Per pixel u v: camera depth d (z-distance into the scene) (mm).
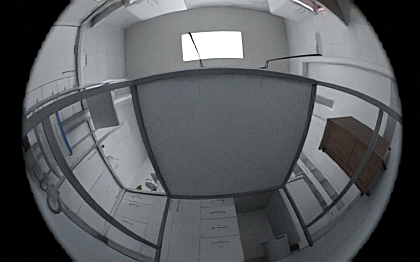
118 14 855
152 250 557
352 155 409
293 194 1006
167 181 885
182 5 1047
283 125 695
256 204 1343
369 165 214
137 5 705
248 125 687
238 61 2048
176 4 987
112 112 692
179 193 962
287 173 917
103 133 1421
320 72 1305
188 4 1300
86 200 169
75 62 430
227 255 566
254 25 1674
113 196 942
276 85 582
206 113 646
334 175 1045
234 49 1911
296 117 672
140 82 521
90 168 710
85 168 640
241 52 1937
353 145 403
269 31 1713
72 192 379
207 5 1405
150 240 650
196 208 1039
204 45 1865
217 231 795
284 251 493
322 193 972
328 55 906
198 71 520
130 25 1436
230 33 1757
